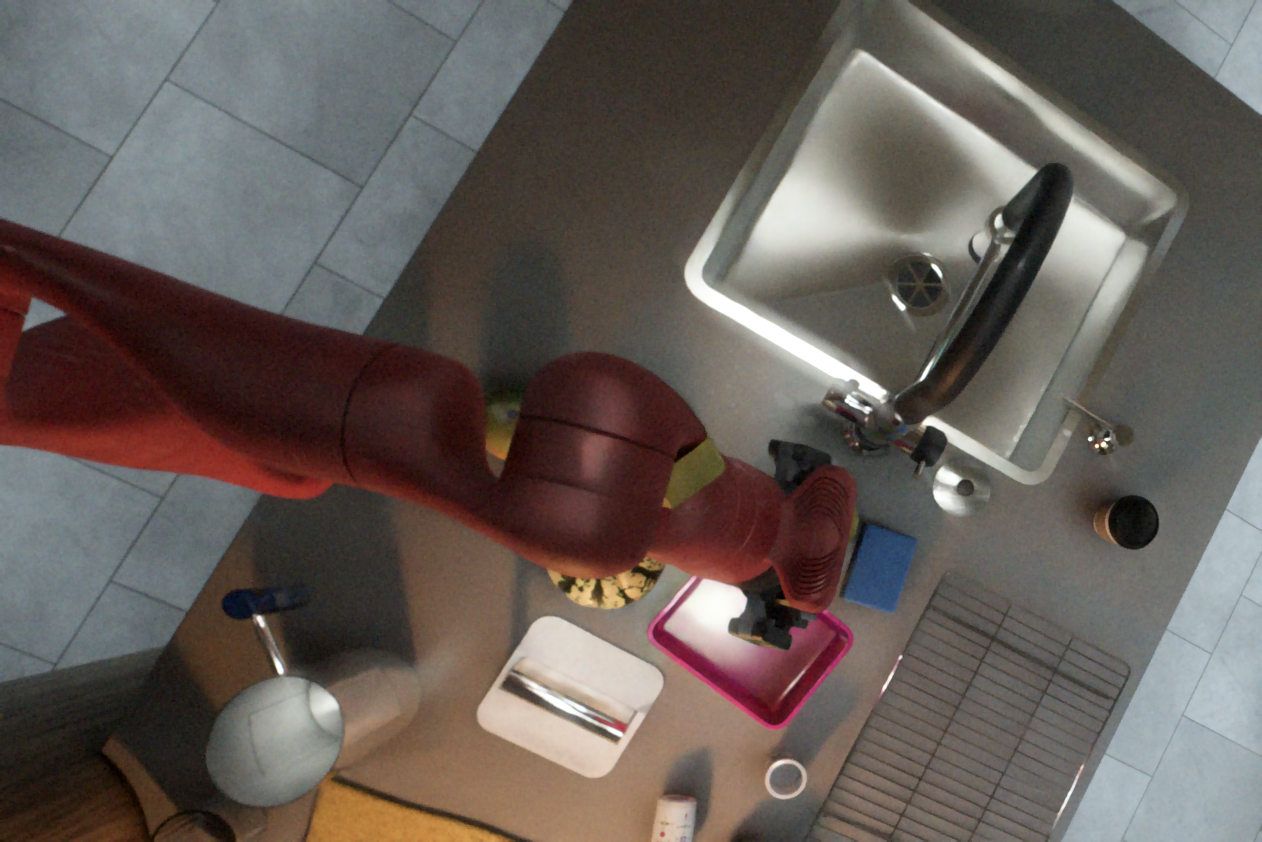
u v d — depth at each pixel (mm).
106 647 1811
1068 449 1447
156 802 1118
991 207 1598
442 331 1192
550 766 1244
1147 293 1478
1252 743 2567
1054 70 1422
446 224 1189
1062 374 1593
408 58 1930
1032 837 1448
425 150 1944
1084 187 1602
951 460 1389
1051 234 875
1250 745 2566
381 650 1177
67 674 1255
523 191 1214
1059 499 1445
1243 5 2492
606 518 514
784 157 1466
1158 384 1488
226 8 1837
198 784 1130
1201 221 1502
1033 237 866
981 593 1412
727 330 1293
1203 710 2520
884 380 1552
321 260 1896
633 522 526
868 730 1368
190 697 1125
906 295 1559
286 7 1866
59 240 502
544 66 1217
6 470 1758
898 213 1551
